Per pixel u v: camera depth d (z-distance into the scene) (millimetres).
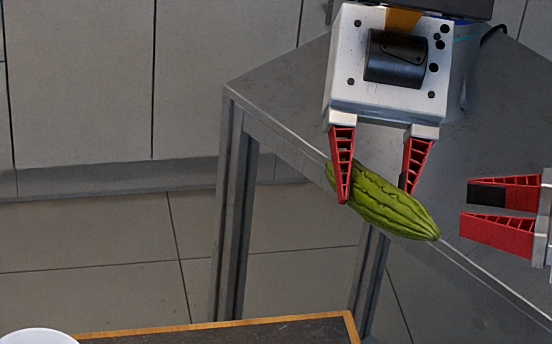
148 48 2272
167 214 2569
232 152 1510
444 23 936
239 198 1561
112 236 2501
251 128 1458
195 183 2631
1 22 2160
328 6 2239
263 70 1488
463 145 1407
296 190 2669
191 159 2579
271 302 2395
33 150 2387
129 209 2571
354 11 930
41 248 2454
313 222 2592
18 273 2391
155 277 2419
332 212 2623
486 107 1471
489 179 927
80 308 2334
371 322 2145
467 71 1418
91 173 2547
